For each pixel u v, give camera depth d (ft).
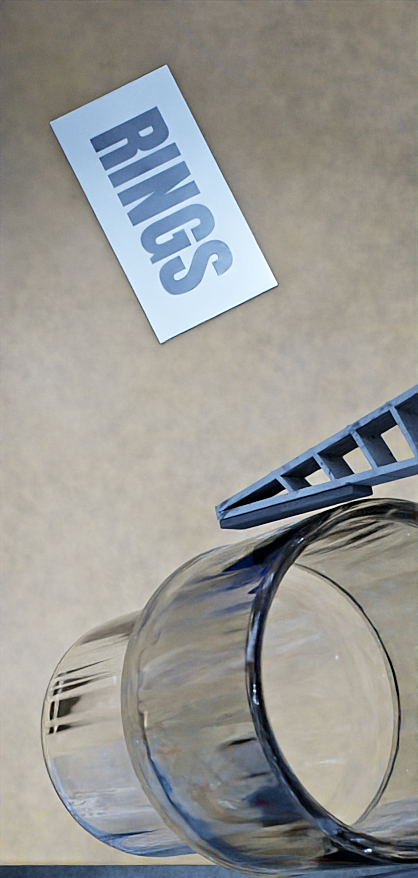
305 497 1.414
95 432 2.030
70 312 2.034
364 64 2.041
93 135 2.035
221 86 2.041
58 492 2.028
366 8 2.043
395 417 1.375
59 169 2.039
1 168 2.039
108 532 2.026
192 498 2.027
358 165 2.038
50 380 2.032
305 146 2.039
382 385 2.030
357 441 1.389
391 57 2.041
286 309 2.033
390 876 1.405
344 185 2.037
